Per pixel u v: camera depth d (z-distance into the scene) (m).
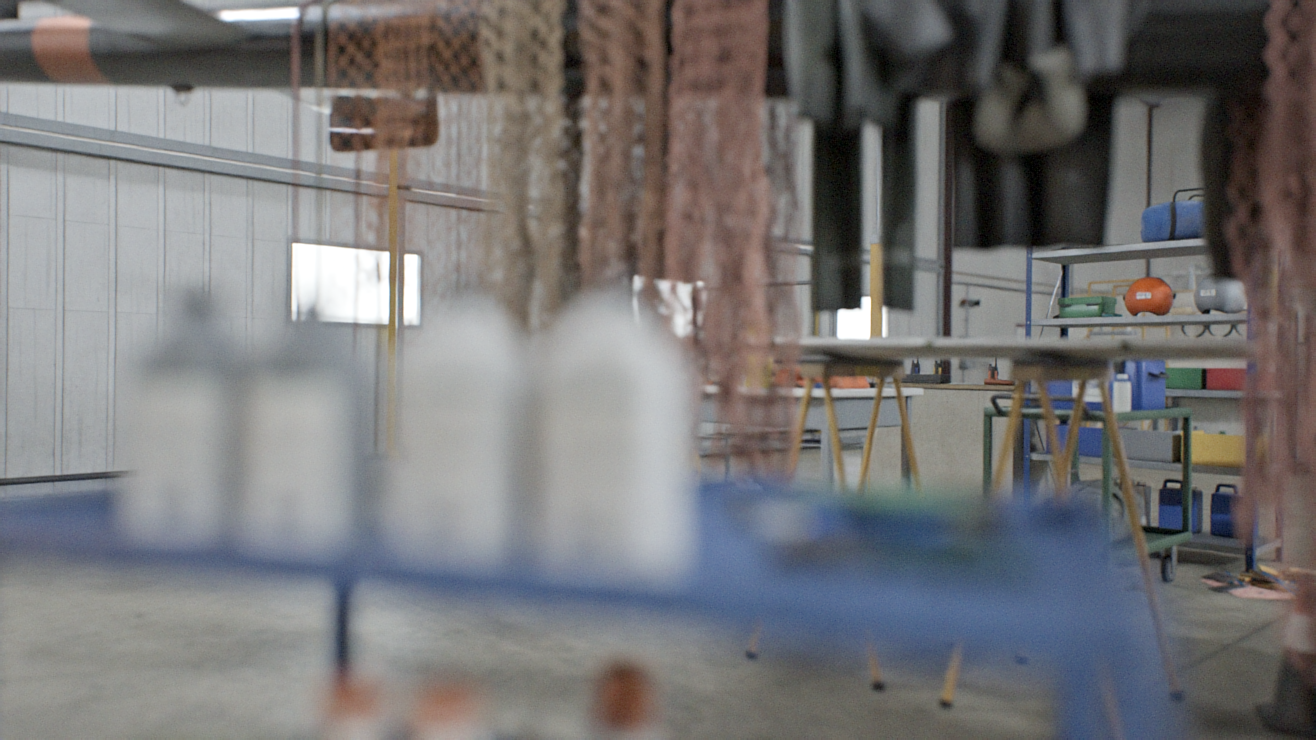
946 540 0.854
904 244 2.470
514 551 0.759
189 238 7.184
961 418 6.183
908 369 13.770
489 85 2.511
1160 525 5.591
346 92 2.833
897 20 2.017
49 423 6.599
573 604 0.635
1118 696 0.527
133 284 6.934
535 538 0.730
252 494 0.800
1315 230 1.858
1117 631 0.527
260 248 7.531
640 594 0.619
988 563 0.743
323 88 2.829
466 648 3.510
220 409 0.842
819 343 3.279
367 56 2.672
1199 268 11.142
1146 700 0.523
